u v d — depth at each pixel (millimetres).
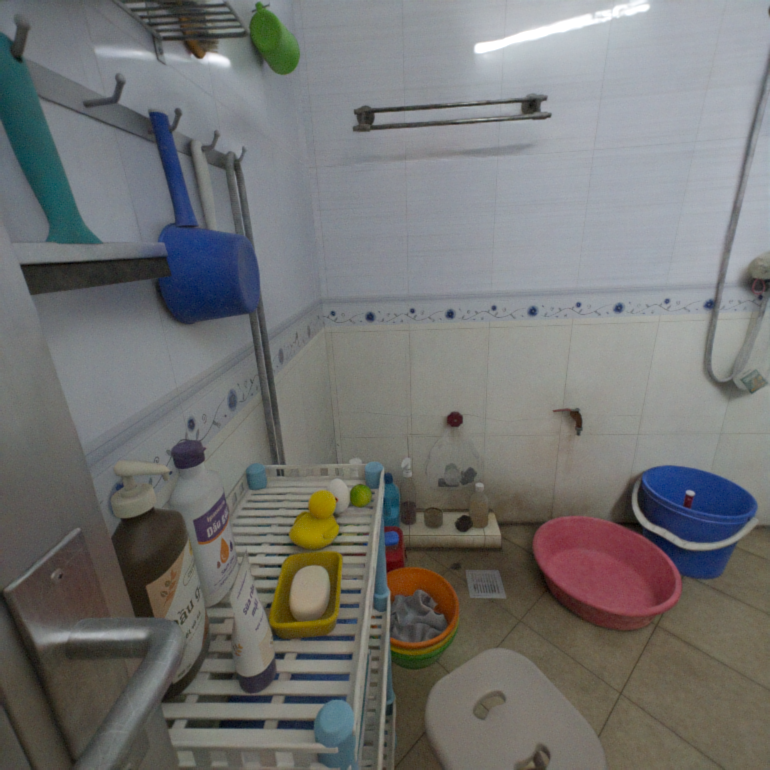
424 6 1226
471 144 1335
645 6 1205
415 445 1711
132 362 492
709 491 1619
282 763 375
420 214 1411
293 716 417
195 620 453
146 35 544
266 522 703
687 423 1618
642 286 1455
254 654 421
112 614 235
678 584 1319
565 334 1524
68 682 203
